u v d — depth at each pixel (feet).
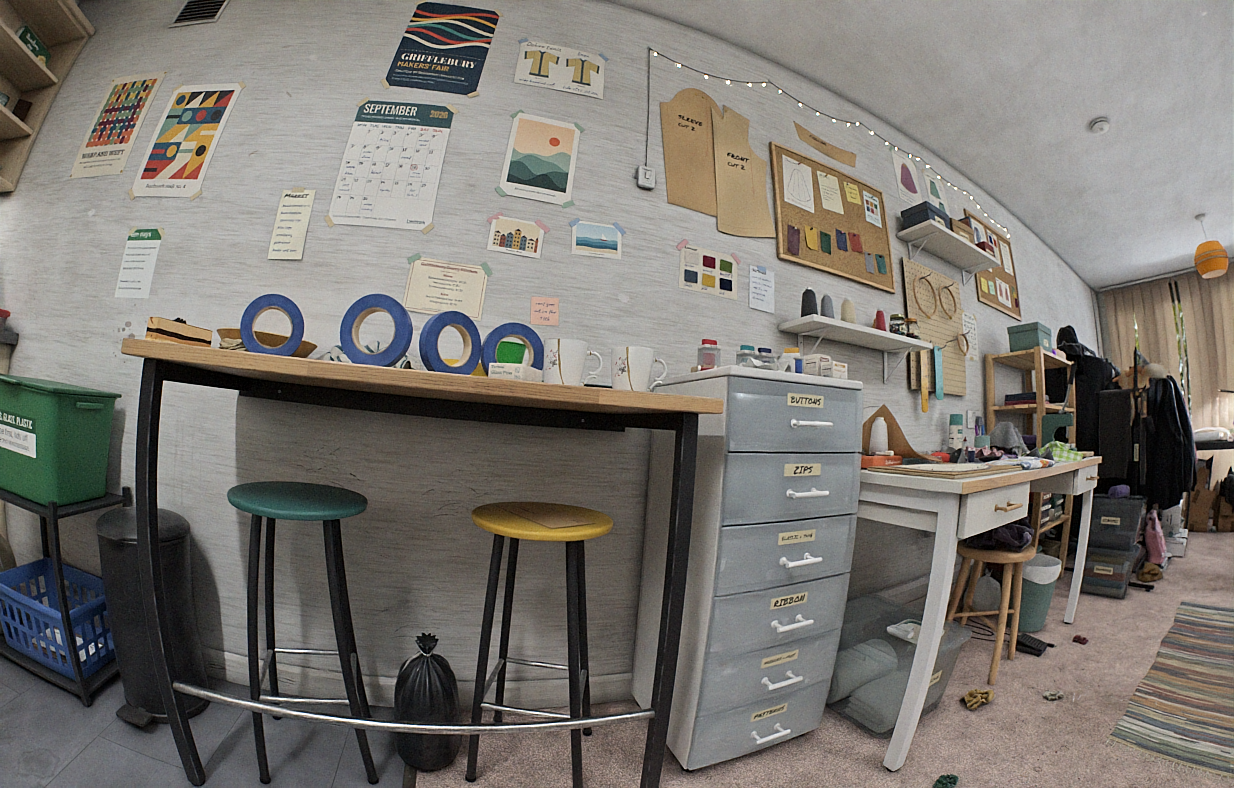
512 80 3.980
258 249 3.125
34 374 2.149
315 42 3.367
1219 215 3.542
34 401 1.570
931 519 2.629
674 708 2.834
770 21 4.449
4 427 1.416
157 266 2.773
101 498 2.175
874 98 5.403
